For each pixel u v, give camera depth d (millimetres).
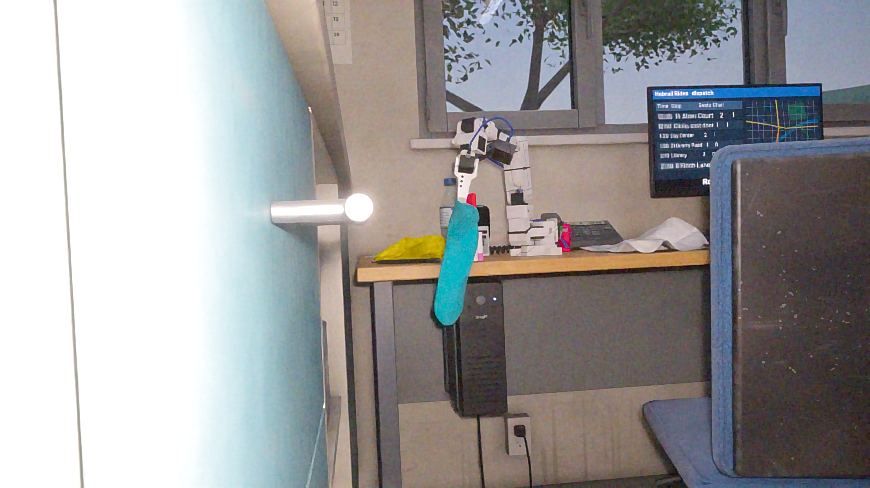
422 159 2003
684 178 1887
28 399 126
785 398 815
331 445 966
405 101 1994
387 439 1336
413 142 1983
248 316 221
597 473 2083
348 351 1464
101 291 129
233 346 193
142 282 130
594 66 2170
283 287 322
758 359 813
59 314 128
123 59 128
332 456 918
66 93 127
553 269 1317
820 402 810
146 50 129
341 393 1258
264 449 241
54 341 126
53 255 126
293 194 392
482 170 2024
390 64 1987
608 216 2072
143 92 129
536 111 2149
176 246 139
